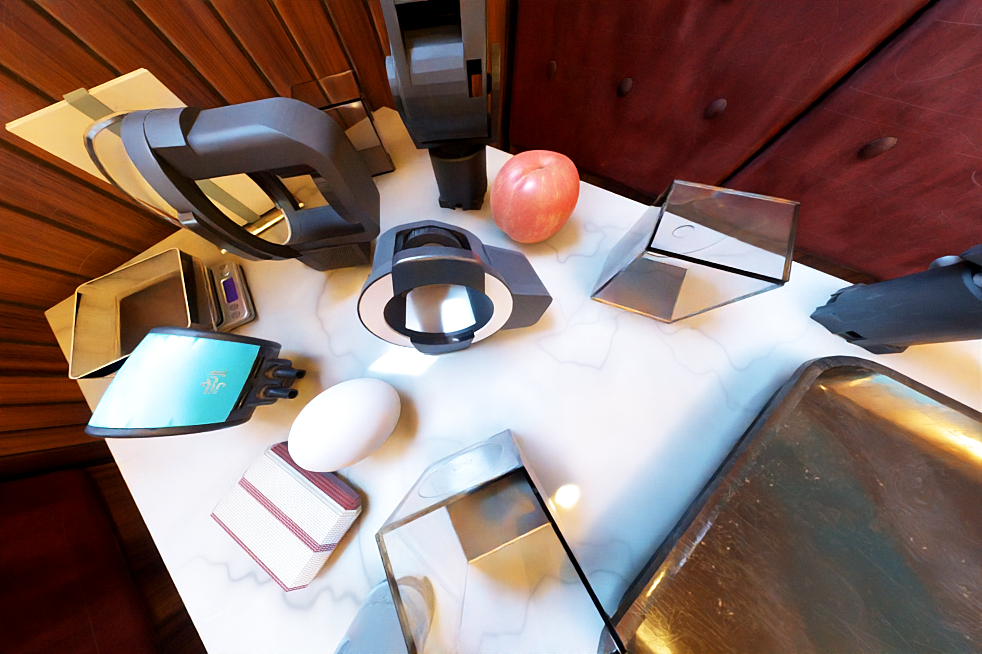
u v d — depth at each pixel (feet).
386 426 0.442
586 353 0.587
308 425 0.381
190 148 0.361
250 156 0.379
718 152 1.149
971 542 0.399
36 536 0.915
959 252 0.959
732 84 0.961
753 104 0.970
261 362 0.494
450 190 0.730
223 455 0.570
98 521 1.047
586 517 0.465
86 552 0.956
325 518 0.442
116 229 0.828
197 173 0.393
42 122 0.483
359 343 0.652
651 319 0.606
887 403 0.451
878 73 0.769
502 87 1.601
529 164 0.521
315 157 0.391
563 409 0.543
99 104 0.508
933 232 0.958
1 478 1.083
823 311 0.554
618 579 0.427
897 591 0.386
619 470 0.489
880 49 0.760
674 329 0.591
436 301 0.682
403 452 0.538
